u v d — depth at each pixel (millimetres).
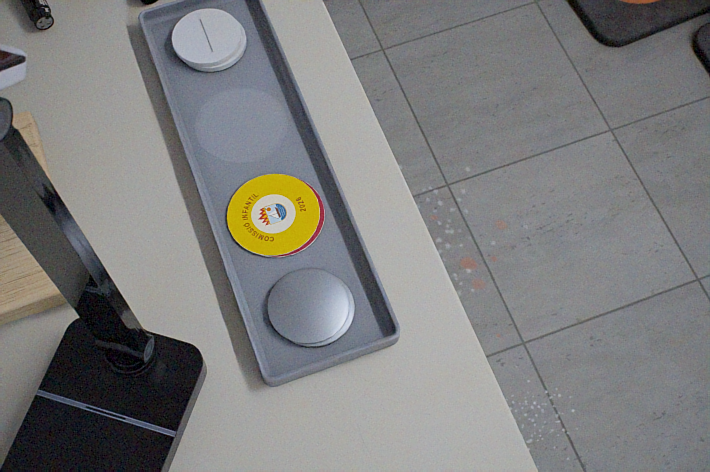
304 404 689
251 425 683
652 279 1600
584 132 1728
